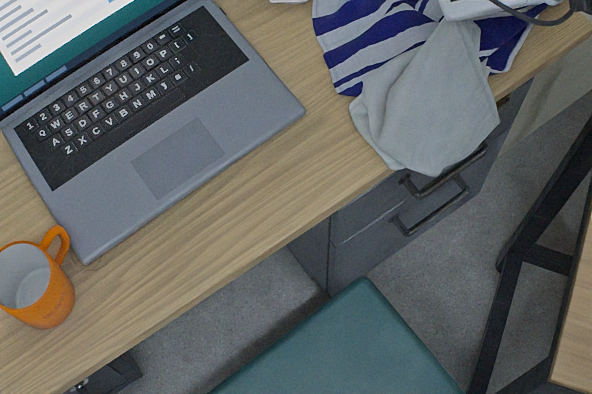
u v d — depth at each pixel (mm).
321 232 1320
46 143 959
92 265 913
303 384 1107
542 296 1645
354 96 992
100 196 930
